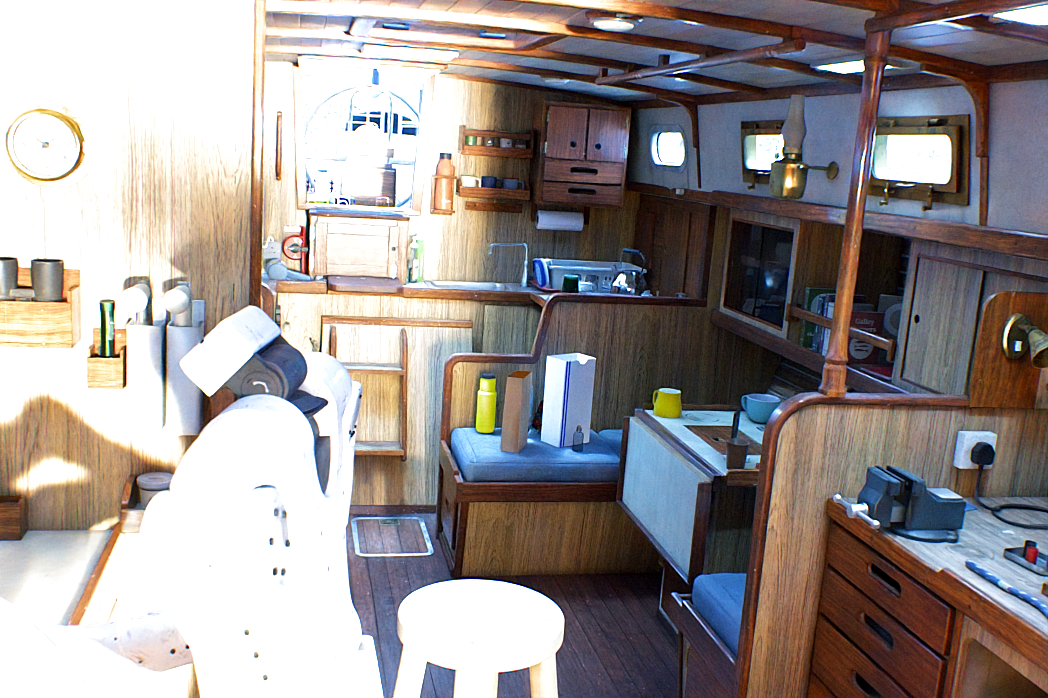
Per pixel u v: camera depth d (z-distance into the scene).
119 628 1.253
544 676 2.220
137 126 1.886
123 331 1.950
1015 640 1.717
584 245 5.225
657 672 3.286
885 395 2.316
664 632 3.568
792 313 3.662
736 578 2.824
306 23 3.092
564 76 4.134
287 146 4.837
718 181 4.159
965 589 1.848
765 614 2.371
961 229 2.601
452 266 5.112
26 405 1.948
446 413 4.159
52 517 2.001
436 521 4.253
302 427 1.006
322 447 1.114
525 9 2.515
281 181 4.864
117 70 1.860
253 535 0.831
